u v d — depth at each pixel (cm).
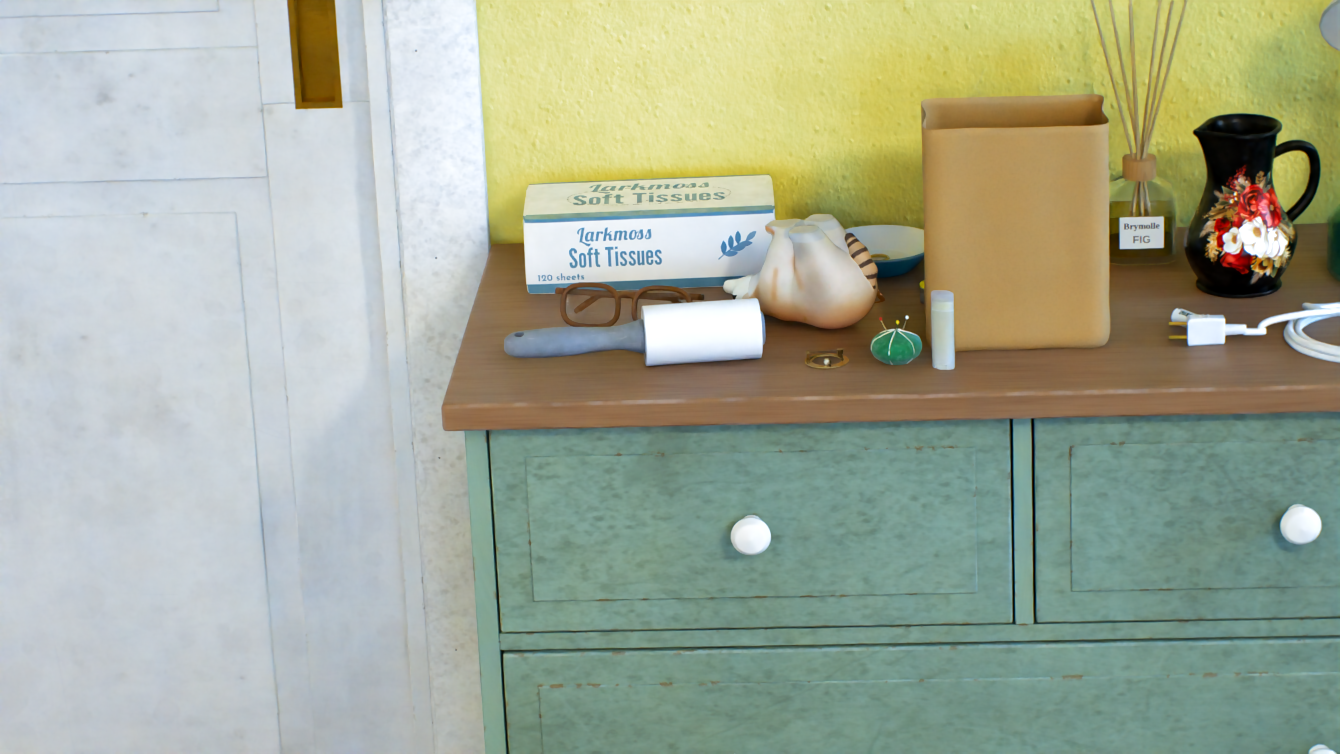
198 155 368.3
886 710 330.7
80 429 379.1
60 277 373.7
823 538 325.5
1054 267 324.4
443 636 376.7
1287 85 354.7
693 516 325.5
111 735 390.5
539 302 345.1
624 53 357.1
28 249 372.9
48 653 387.7
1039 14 353.6
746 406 319.3
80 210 371.6
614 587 328.1
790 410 319.2
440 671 378.0
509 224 363.4
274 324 374.6
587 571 327.8
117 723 390.0
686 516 325.5
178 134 367.7
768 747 332.5
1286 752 330.0
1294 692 328.1
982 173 321.9
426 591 375.3
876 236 353.6
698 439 323.3
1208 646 327.3
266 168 368.5
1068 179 321.6
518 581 328.7
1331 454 320.4
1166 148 357.4
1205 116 356.1
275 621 385.5
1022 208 322.6
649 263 346.2
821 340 332.0
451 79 357.1
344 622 384.4
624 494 325.1
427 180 360.6
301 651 386.5
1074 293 325.1
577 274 346.5
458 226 362.0
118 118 367.5
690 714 331.9
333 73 364.7
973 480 323.0
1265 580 324.7
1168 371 320.7
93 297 374.2
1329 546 323.3
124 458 379.9
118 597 385.1
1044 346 327.0
